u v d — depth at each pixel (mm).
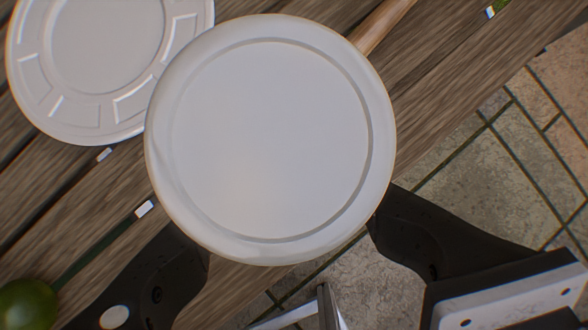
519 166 1193
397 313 1173
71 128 394
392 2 385
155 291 117
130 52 408
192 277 133
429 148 403
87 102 400
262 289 398
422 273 130
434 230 119
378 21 383
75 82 409
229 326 1183
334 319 827
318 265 1188
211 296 399
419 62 409
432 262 121
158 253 127
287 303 1183
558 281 82
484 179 1190
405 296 1175
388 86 408
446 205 1189
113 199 407
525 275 86
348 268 1186
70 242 406
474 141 1198
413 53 409
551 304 87
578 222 1173
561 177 1184
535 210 1180
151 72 400
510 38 408
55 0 409
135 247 404
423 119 405
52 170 411
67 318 401
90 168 917
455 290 86
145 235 404
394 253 137
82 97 401
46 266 405
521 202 1183
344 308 1178
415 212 129
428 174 1199
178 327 397
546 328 85
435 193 1192
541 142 1193
